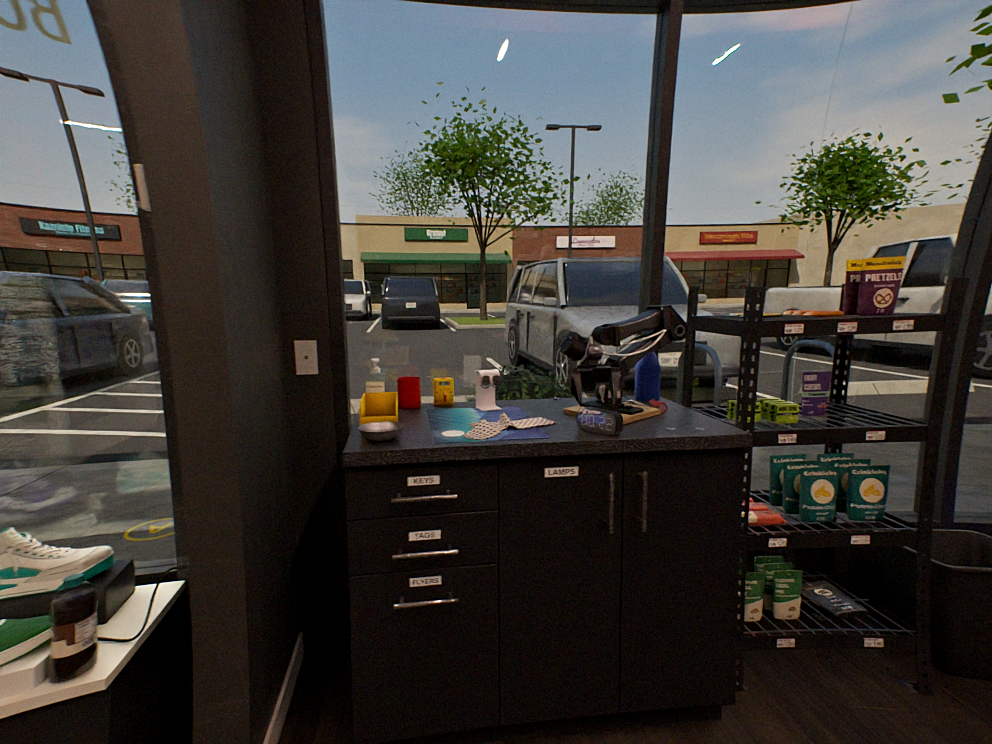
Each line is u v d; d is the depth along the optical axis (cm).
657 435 155.0
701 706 179.5
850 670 207.2
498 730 170.6
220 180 133.8
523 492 152.3
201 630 142.3
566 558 157.4
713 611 166.8
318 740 173.3
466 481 149.4
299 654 202.6
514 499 152.3
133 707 155.0
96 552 164.0
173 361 131.2
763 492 223.0
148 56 121.7
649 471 156.8
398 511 148.0
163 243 127.0
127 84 121.9
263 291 167.7
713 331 192.9
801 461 201.2
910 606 216.8
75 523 336.1
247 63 166.7
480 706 160.6
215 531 138.8
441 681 157.6
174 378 131.8
